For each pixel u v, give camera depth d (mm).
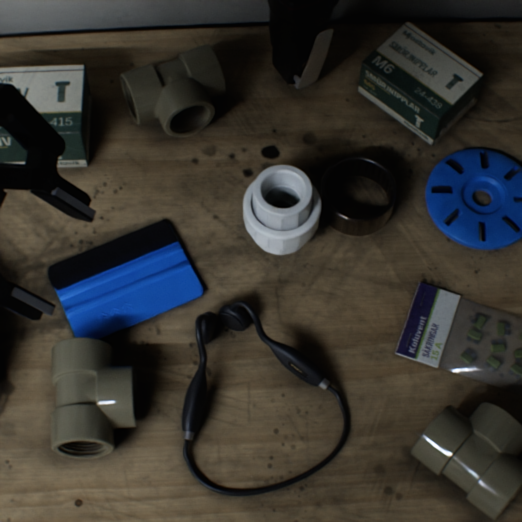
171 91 906
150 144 934
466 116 951
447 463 782
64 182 672
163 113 908
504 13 1014
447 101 908
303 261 888
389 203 883
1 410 830
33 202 909
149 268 879
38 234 896
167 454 817
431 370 849
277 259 889
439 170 918
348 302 873
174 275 876
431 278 883
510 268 887
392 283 880
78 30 1008
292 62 916
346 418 827
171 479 809
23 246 891
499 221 896
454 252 893
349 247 894
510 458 777
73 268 878
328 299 874
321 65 920
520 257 892
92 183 917
